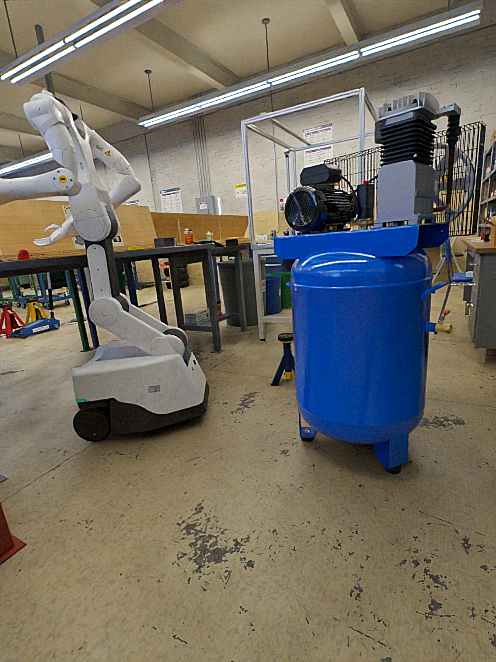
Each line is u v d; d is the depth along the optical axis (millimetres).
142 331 1696
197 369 1918
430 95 1011
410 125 1003
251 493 1251
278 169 6207
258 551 1016
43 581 981
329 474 1314
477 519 1060
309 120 5740
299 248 1268
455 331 2893
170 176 7357
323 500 1188
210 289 2750
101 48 4825
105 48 4833
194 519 1155
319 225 1274
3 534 1069
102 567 1008
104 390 1588
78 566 1018
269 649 772
